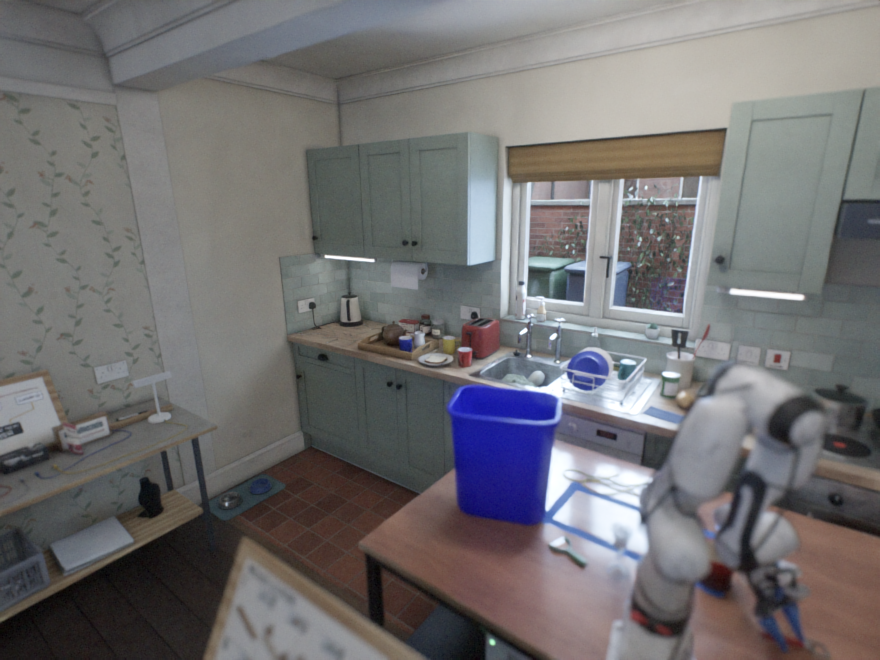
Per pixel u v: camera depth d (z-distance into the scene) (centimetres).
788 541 105.3
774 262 181.6
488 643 159.1
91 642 201.3
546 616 119.2
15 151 201.5
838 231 160.8
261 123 290.5
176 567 242.0
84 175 222.2
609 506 161.4
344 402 315.6
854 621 116.8
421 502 164.8
